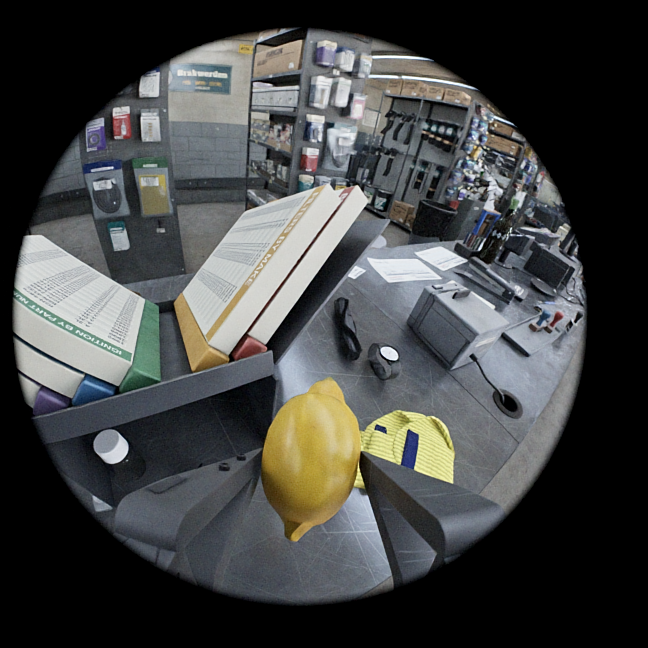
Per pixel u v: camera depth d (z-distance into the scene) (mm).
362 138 5901
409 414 398
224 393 410
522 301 835
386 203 4688
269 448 110
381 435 360
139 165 1447
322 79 1653
